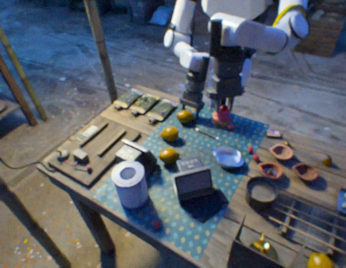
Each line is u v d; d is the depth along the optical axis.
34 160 2.241
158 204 0.898
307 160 0.996
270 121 2.404
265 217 0.837
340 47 3.367
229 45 0.706
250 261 0.638
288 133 1.110
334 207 0.846
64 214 1.833
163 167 1.018
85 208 1.247
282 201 0.875
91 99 2.870
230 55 0.714
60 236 1.714
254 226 0.817
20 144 2.405
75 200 1.211
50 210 1.865
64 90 3.046
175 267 1.524
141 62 3.430
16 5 5.838
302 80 2.866
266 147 1.060
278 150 1.026
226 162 1.014
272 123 2.384
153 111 1.261
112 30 4.336
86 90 3.013
